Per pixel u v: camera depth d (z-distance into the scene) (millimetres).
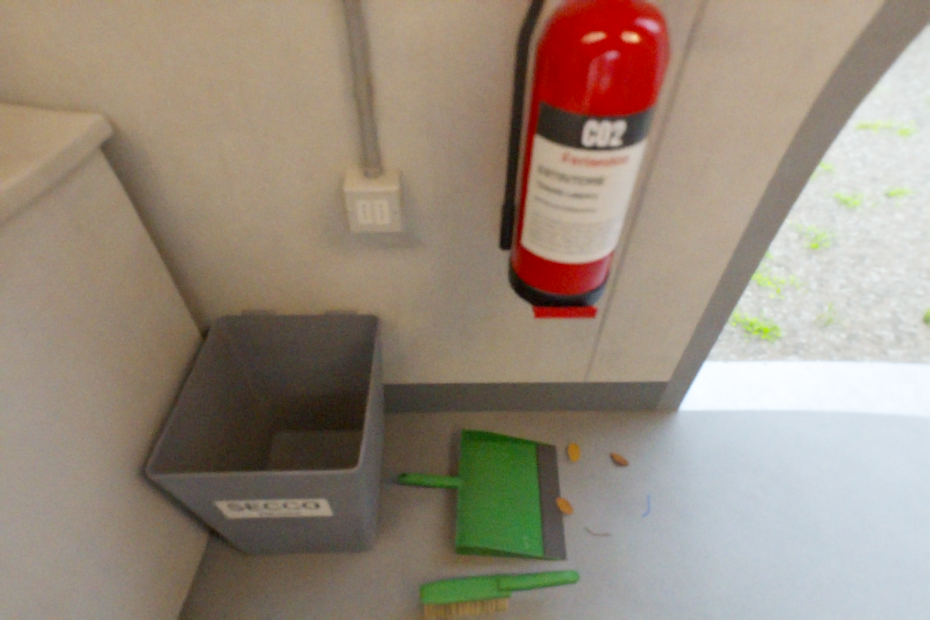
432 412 1206
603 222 626
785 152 750
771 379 1290
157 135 711
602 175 575
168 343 829
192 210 798
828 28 641
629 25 486
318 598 923
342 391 1072
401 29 622
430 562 967
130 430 734
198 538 932
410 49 638
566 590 936
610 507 1047
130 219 735
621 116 528
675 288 937
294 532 884
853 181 1981
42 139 620
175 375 850
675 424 1191
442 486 1026
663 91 682
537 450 1131
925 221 1784
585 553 982
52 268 602
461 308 963
